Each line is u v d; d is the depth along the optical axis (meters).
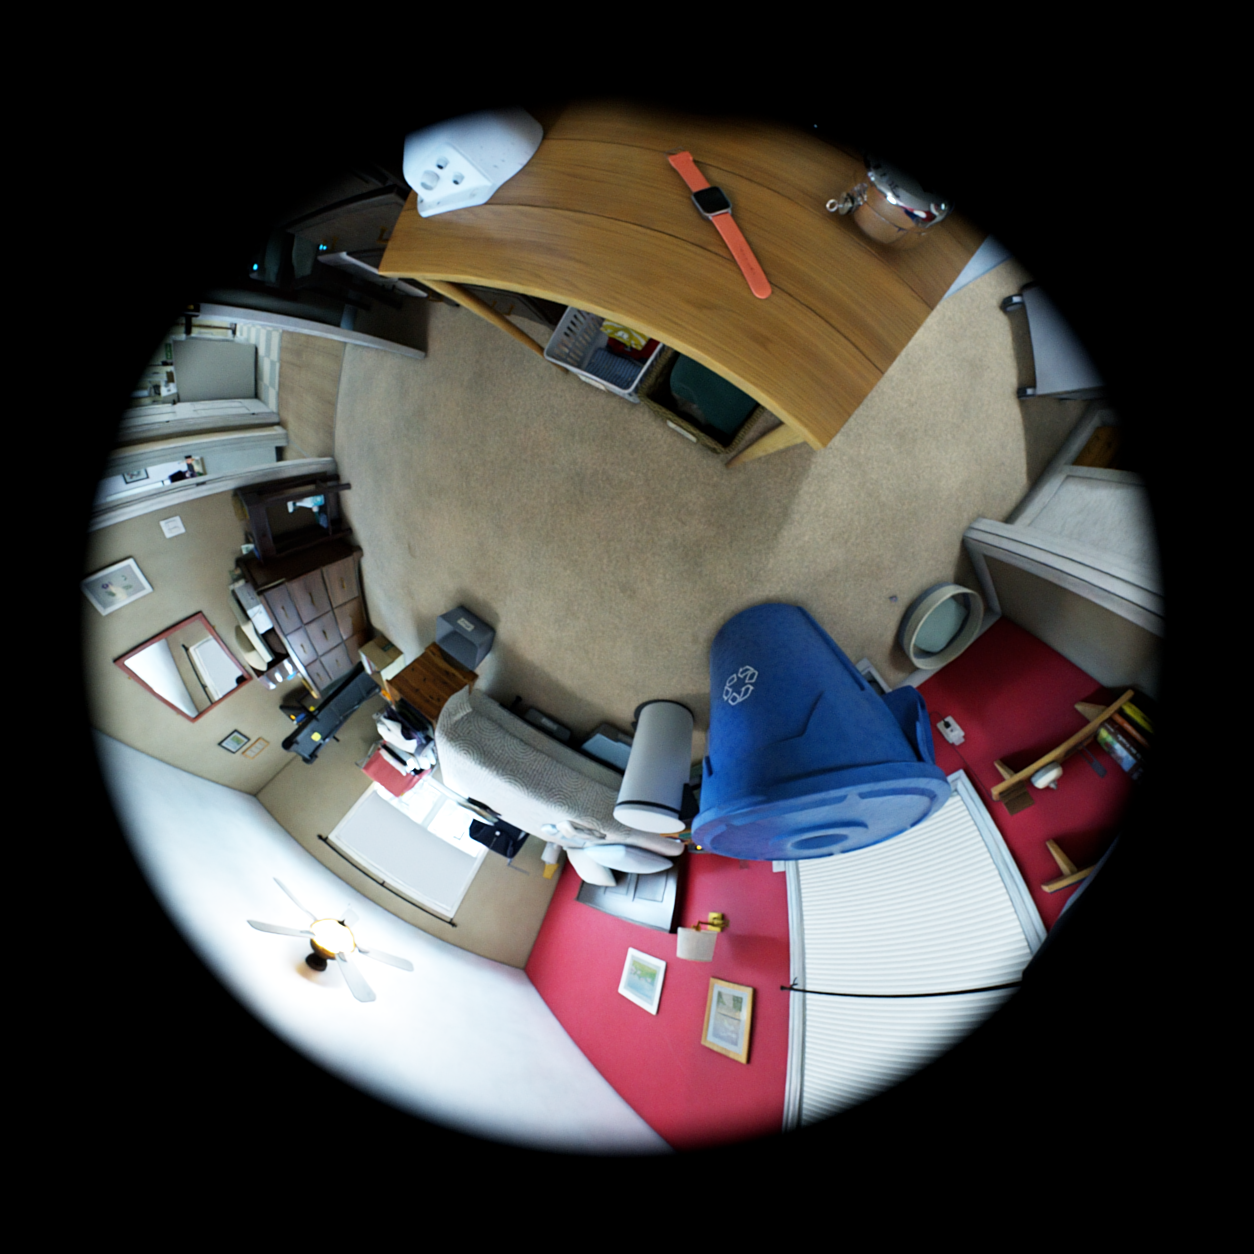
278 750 1.458
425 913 1.539
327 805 1.691
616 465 0.881
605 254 0.121
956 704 0.653
